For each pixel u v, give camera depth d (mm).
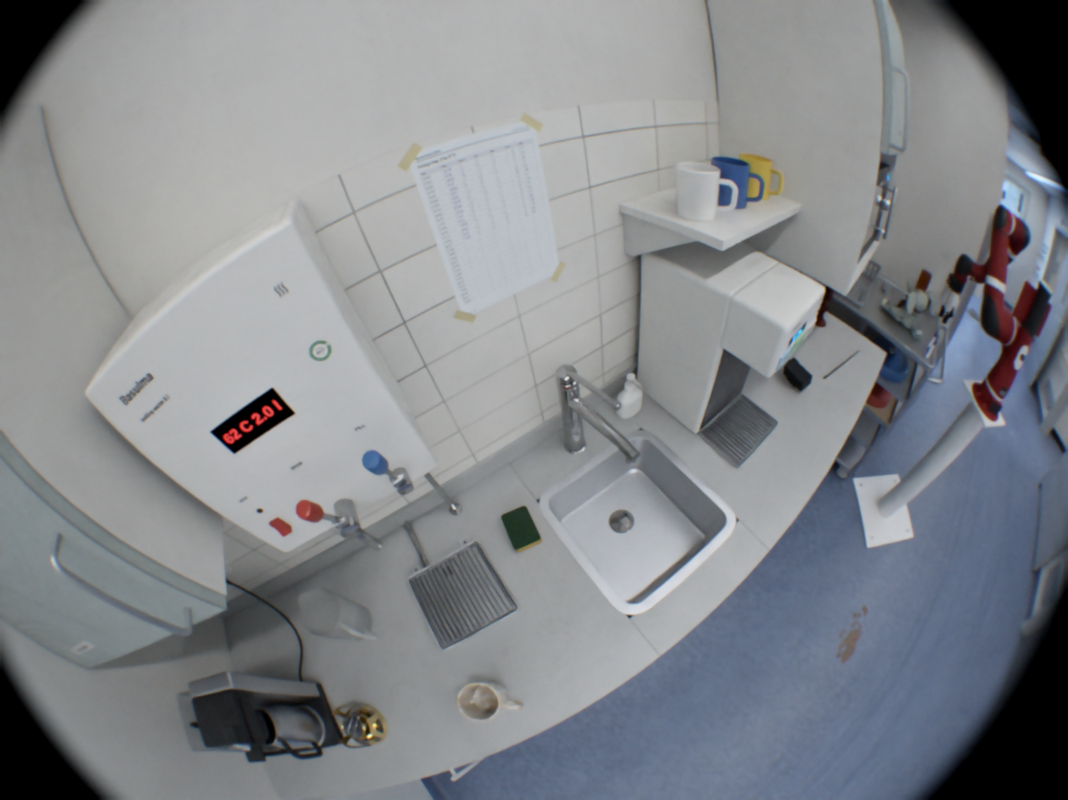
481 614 666
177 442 243
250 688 365
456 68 347
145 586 176
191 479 270
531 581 703
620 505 936
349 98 311
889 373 958
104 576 138
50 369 118
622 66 438
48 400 111
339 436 356
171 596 202
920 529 961
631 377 856
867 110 267
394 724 498
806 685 788
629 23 376
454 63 341
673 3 357
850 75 243
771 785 484
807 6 190
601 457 880
